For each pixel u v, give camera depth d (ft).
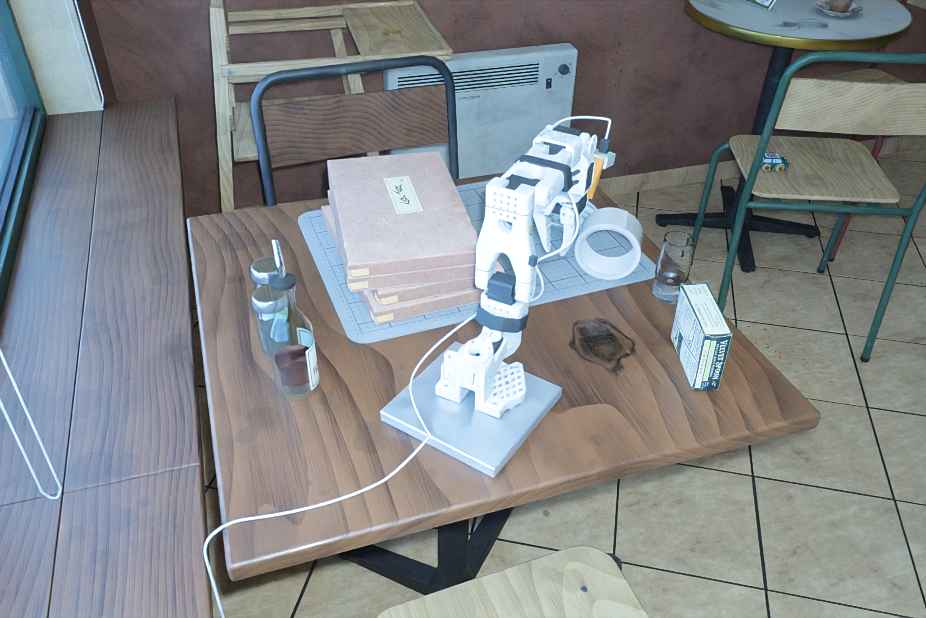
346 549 2.670
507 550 5.495
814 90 5.728
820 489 5.976
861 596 5.268
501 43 7.977
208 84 7.353
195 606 2.852
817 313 7.720
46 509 3.184
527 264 2.876
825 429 6.475
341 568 5.362
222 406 3.113
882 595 5.278
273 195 5.432
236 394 3.168
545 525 5.667
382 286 3.450
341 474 2.846
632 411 3.125
